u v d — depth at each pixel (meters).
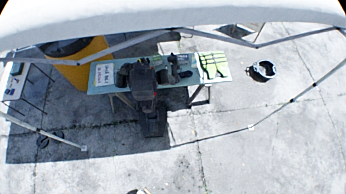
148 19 0.608
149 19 0.608
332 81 3.305
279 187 2.456
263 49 3.581
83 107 2.939
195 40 3.625
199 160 2.618
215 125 2.855
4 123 2.764
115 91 2.202
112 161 2.583
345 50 3.754
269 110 2.989
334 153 2.664
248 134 2.802
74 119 2.844
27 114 2.855
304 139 2.774
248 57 3.472
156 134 2.580
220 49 3.539
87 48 2.289
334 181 2.458
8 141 2.632
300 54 3.573
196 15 0.618
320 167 2.570
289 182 2.484
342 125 2.887
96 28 0.606
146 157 2.621
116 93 2.293
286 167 2.581
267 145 2.729
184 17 0.620
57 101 2.975
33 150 2.598
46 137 2.655
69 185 2.410
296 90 3.177
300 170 2.558
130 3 0.541
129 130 2.790
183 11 0.596
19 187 2.334
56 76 3.195
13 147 2.596
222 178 2.514
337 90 3.216
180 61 2.329
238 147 2.711
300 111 2.993
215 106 2.999
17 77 2.347
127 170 2.535
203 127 2.837
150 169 2.550
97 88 2.208
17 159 2.518
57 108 2.919
